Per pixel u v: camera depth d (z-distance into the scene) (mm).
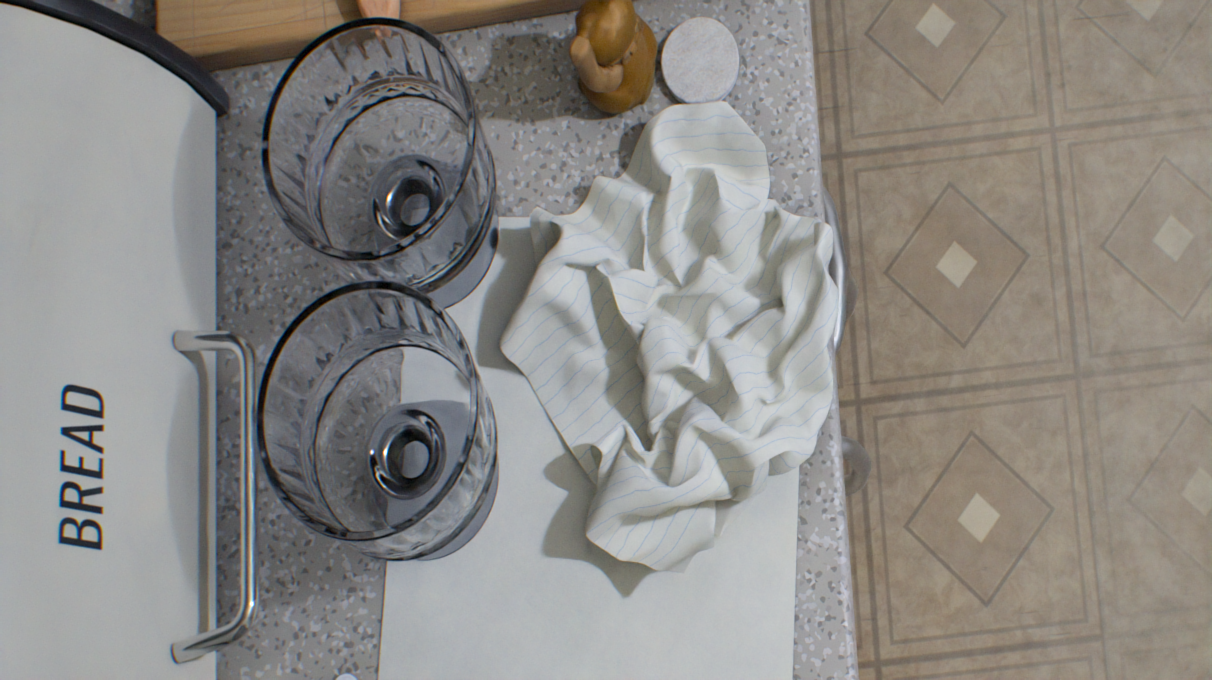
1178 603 1766
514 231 966
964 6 1904
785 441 898
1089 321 1828
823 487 930
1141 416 1806
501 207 970
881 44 1900
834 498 929
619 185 954
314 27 977
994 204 1858
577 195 969
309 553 937
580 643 919
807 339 912
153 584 875
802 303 921
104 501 858
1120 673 1755
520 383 949
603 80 941
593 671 916
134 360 886
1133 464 1796
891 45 1899
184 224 933
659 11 988
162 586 881
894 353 1832
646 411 929
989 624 1771
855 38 1903
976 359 1826
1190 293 1829
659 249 949
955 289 1842
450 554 932
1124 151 1863
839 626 915
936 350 1830
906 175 1869
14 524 824
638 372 944
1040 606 1772
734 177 965
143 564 871
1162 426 1802
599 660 917
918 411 1818
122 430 873
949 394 1820
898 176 1870
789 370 917
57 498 840
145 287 899
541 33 989
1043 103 1878
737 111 974
